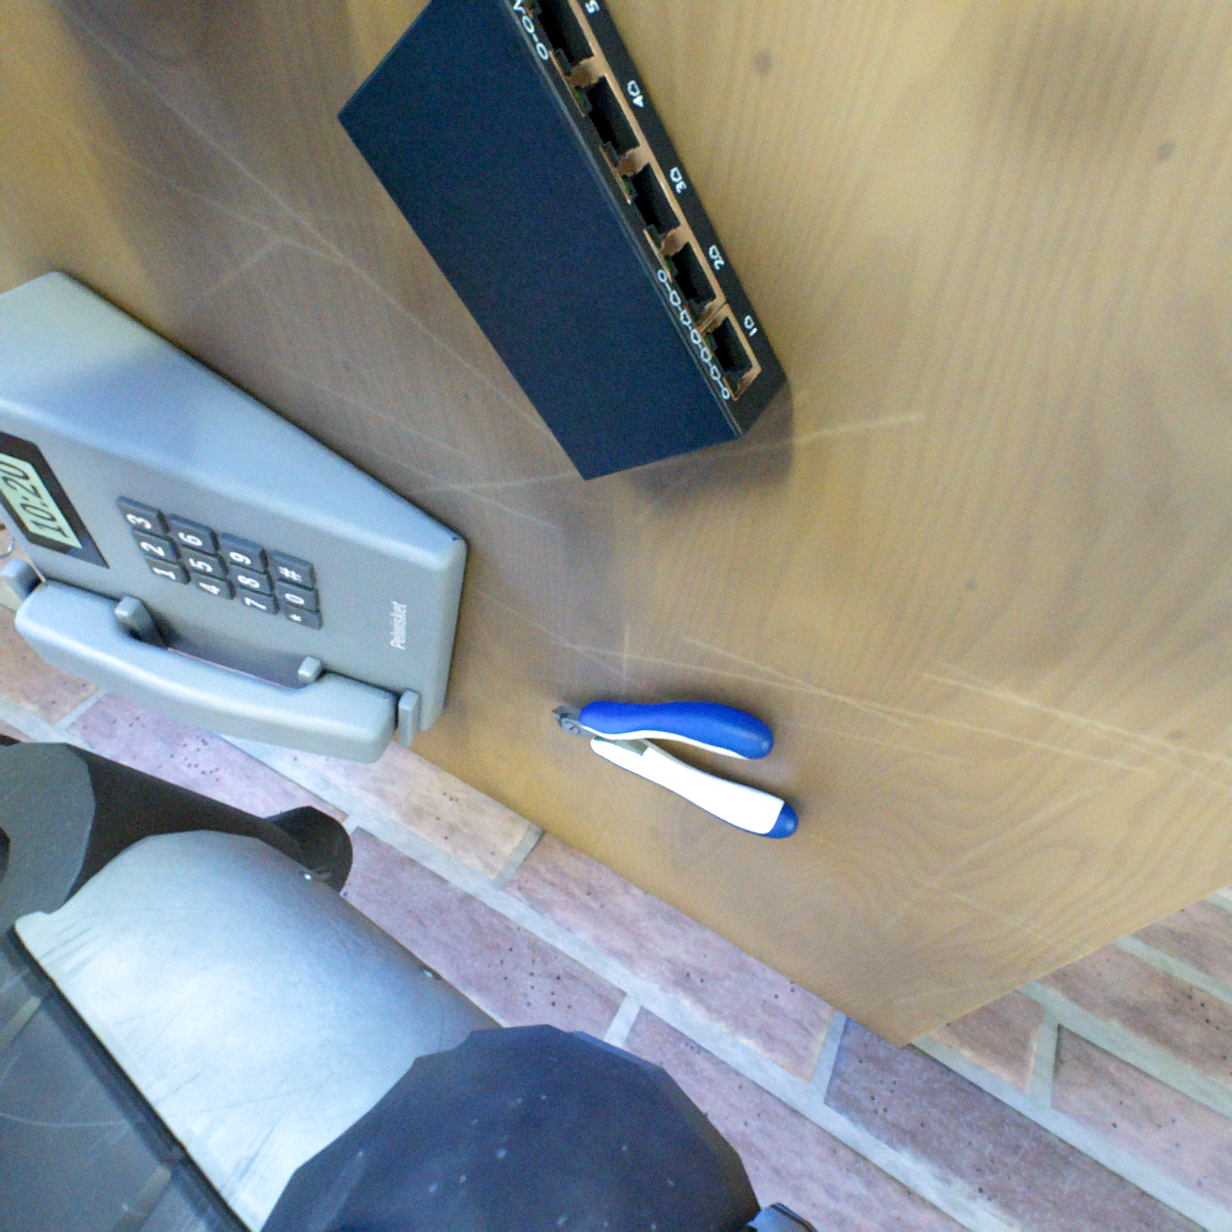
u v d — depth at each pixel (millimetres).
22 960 65
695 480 222
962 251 146
